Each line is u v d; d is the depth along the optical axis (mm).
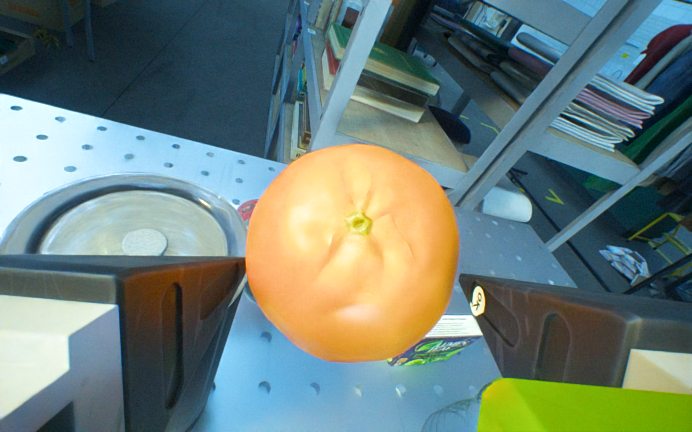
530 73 943
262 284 80
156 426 55
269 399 300
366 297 71
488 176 795
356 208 77
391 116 882
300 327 76
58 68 1880
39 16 2089
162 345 55
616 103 834
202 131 1962
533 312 60
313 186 79
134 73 2142
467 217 689
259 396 298
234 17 3793
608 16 562
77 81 1859
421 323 79
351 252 73
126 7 2854
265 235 80
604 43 594
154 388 54
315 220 76
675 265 1835
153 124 1837
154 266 53
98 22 2463
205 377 189
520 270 617
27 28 2054
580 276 2420
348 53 569
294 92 1653
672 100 1969
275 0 5222
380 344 77
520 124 698
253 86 2666
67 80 1833
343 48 782
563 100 667
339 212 76
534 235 747
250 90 2594
